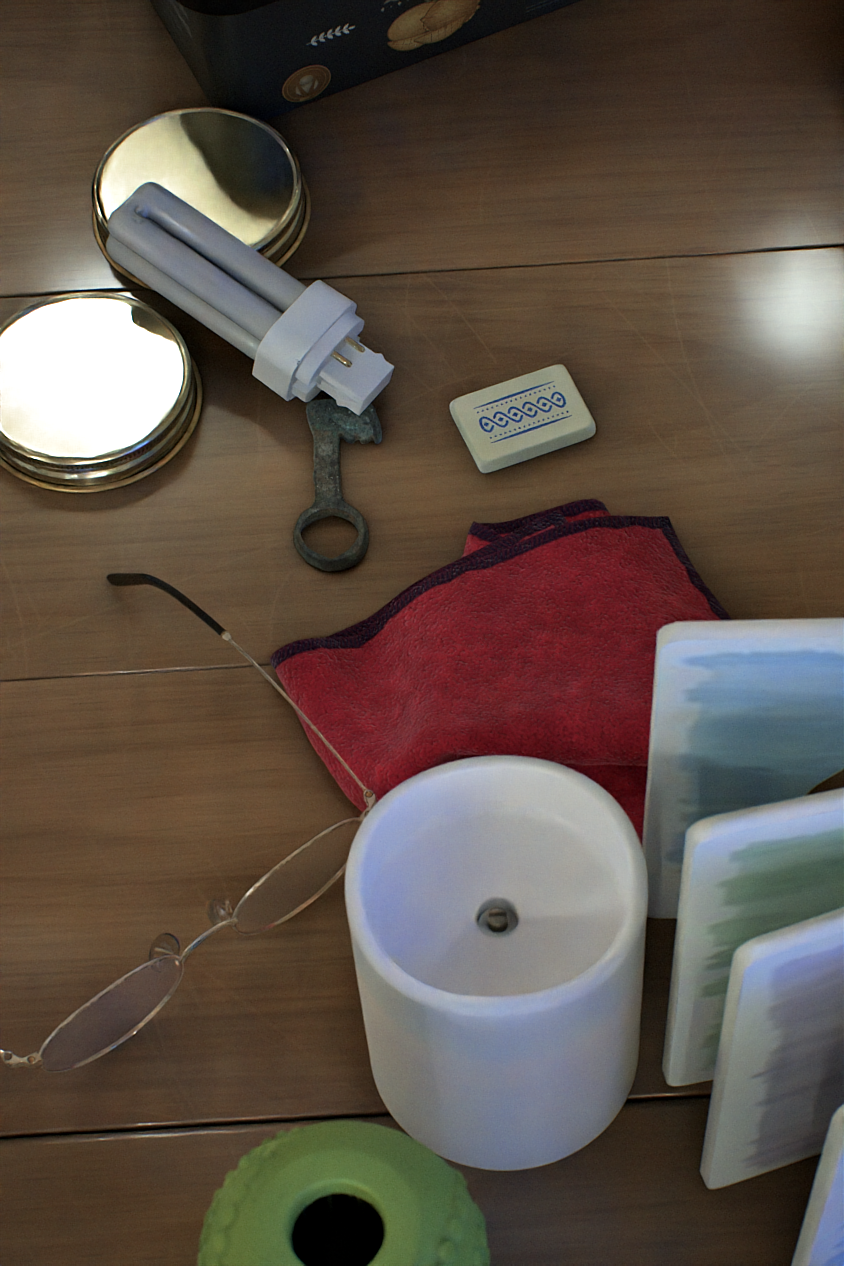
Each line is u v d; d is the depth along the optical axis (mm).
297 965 817
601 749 817
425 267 940
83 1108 798
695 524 886
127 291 940
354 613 875
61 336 913
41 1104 799
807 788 738
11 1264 777
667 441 902
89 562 888
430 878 720
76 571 886
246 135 951
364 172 960
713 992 730
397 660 853
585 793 702
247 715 858
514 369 918
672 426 904
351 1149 619
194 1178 787
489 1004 674
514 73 979
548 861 721
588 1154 786
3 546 892
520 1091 725
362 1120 794
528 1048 696
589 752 817
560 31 988
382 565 883
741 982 632
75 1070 804
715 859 649
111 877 833
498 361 920
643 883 692
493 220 948
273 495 897
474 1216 627
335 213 952
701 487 892
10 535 894
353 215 952
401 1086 754
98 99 981
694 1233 774
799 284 930
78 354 909
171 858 836
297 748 852
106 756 853
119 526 894
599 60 980
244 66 942
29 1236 781
